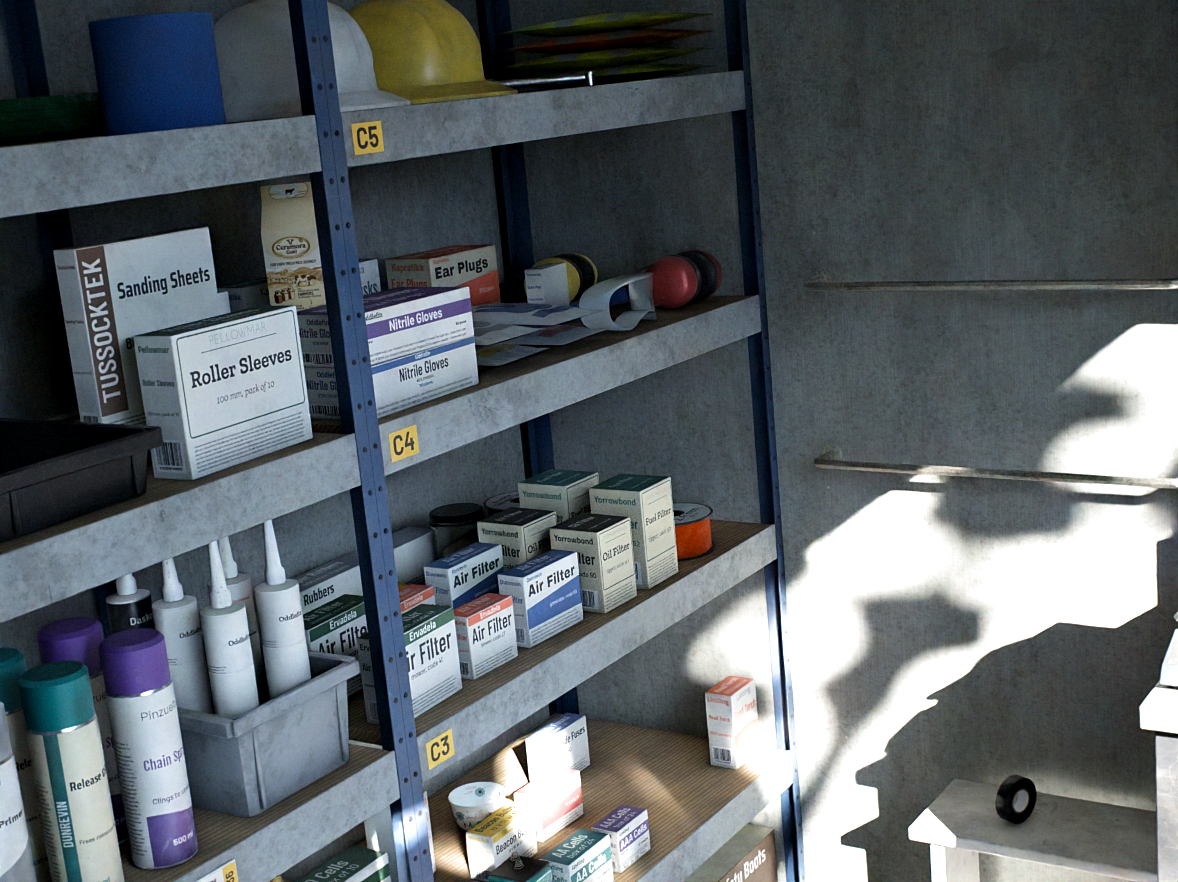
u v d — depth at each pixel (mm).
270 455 1776
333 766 1885
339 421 1927
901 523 2612
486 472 2880
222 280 2340
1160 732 1830
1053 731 2552
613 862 2432
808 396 2650
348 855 2412
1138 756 2486
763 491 2734
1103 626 2469
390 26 2116
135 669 1635
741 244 2650
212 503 1667
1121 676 2471
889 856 2767
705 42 2604
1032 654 2541
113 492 1607
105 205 2162
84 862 1590
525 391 2111
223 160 1659
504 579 2231
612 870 2437
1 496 1495
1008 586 2537
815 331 2616
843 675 2734
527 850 2496
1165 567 2396
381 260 2624
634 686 2978
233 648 1775
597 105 2220
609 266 2800
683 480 2818
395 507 2679
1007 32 2342
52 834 1586
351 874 2352
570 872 2311
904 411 2564
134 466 1620
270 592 1832
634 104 2298
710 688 2888
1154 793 2485
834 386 2620
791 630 2769
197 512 1651
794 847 2865
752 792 2689
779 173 2587
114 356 1754
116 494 1610
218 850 1712
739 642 2832
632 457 2865
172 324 1819
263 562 2433
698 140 2651
